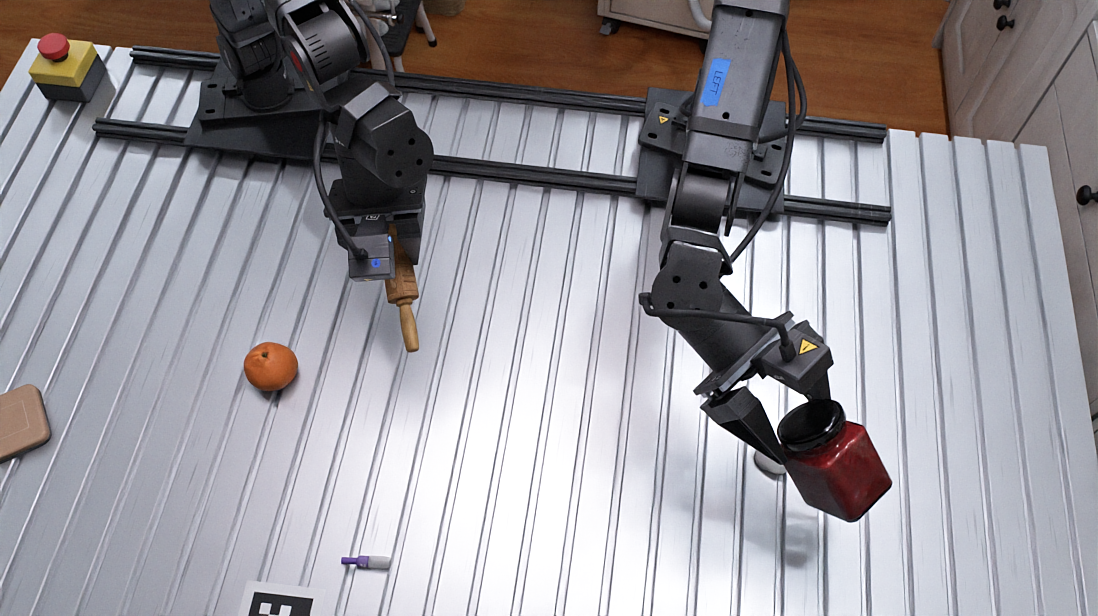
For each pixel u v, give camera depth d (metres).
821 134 1.259
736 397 0.826
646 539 0.989
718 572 0.971
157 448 1.042
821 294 1.154
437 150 1.256
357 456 1.037
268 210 1.222
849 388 1.077
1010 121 2.032
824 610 0.959
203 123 1.243
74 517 1.011
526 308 1.146
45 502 1.010
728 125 0.827
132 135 1.260
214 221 1.198
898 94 2.516
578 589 0.963
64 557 0.980
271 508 1.007
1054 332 1.113
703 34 2.515
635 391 1.076
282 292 1.144
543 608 0.953
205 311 1.131
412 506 1.008
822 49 2.601
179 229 1.192
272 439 1.047
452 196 1.217
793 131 0.875
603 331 1.115
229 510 1.006
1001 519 0.998
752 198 1.181
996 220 1.198
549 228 1.191
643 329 1.117
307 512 1.005
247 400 1.071
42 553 0.982
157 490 1.017
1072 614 0.947
